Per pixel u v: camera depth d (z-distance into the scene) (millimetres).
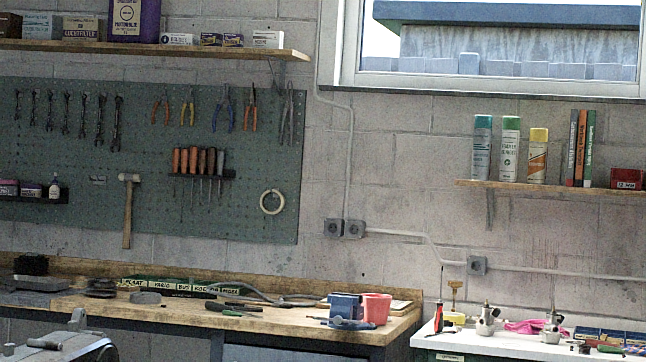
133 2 4129
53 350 2019
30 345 2028
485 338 3535
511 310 3949
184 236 4295
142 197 4316
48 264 4429
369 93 4094
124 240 4282
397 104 4067
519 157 3952
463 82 4062
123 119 4333
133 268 4331
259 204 4189
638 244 3848
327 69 4115
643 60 3894
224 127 4223
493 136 3981
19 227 4484
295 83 4169
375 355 3434
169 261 4313
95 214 4370
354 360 3432
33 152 4438
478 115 3833
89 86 4370
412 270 4059
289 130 4154
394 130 4074
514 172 3817
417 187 4056
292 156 4152
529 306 3948
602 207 3883
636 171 3822
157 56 4316
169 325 3621
